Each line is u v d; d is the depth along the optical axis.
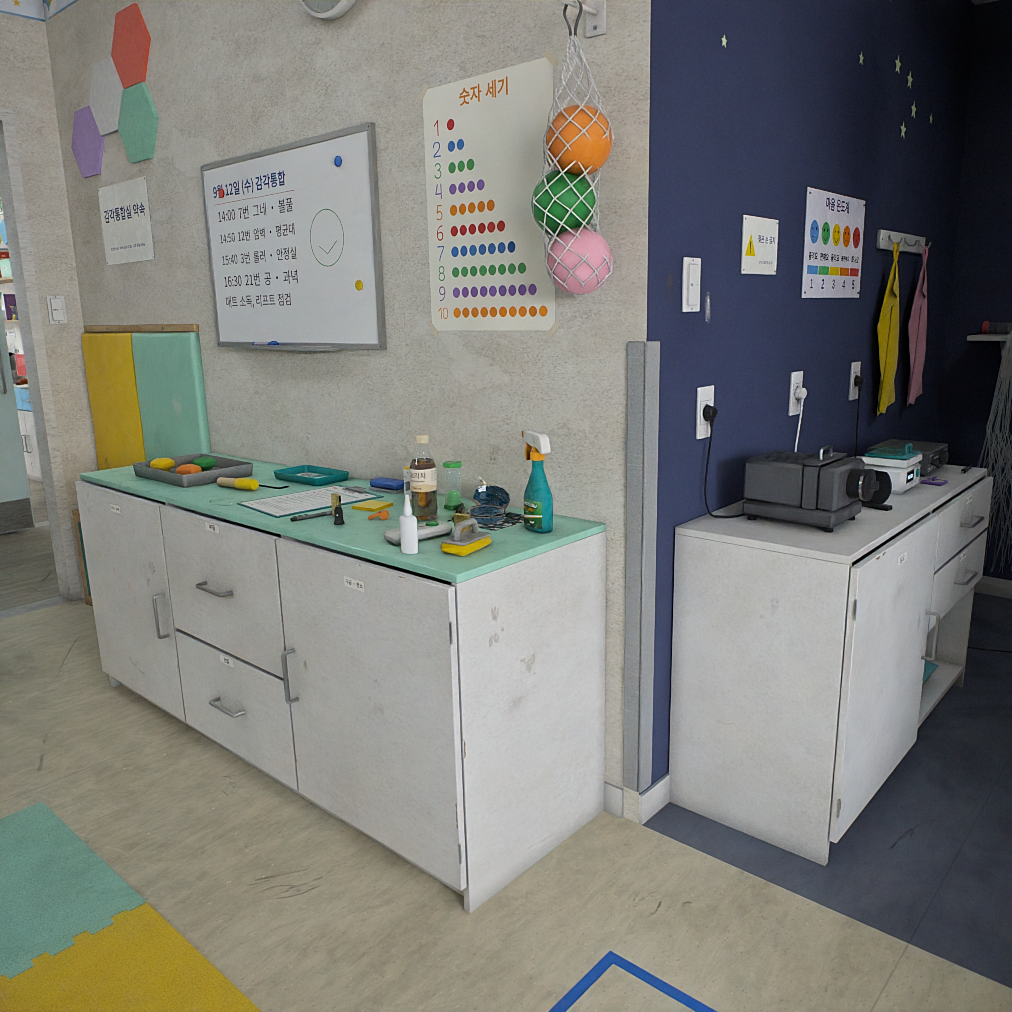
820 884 1.836
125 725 2.624
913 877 1.849
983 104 3.300
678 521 2.012
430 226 2.159
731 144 1.960
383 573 1.715
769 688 1.905
